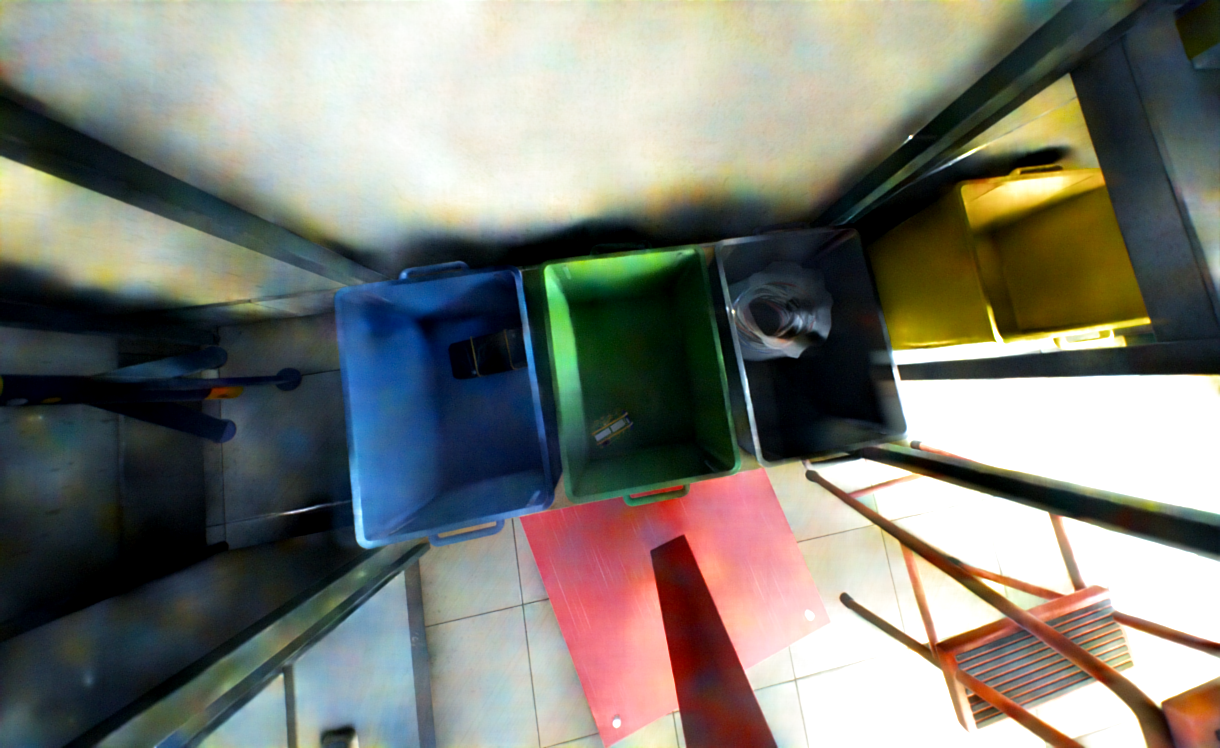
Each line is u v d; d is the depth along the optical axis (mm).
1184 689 726
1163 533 242
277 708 329
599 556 638
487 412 534
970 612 703
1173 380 814
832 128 370
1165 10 268
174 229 358
